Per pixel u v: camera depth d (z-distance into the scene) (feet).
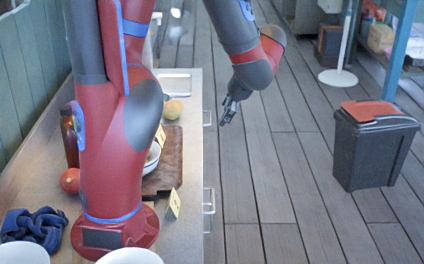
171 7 20.983
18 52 4.356
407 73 12.007
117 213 3.036
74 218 3.575
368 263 6.907
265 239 7.355
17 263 2.870
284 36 3.515
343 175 8.472
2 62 4.006
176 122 5.017
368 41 13.700
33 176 4.080
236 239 7.353
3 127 4.022
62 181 3.713
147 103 2.801
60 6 5.657
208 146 9.951
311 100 12.096
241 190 8.531
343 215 7.905
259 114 11.343
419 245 7.259
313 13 16.121
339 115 8.166
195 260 3.186
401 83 13.164
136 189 3.053
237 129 10.643
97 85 2.635
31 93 4.697
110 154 2.810
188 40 16.610
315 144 10.051
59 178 3.770
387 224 7.709
